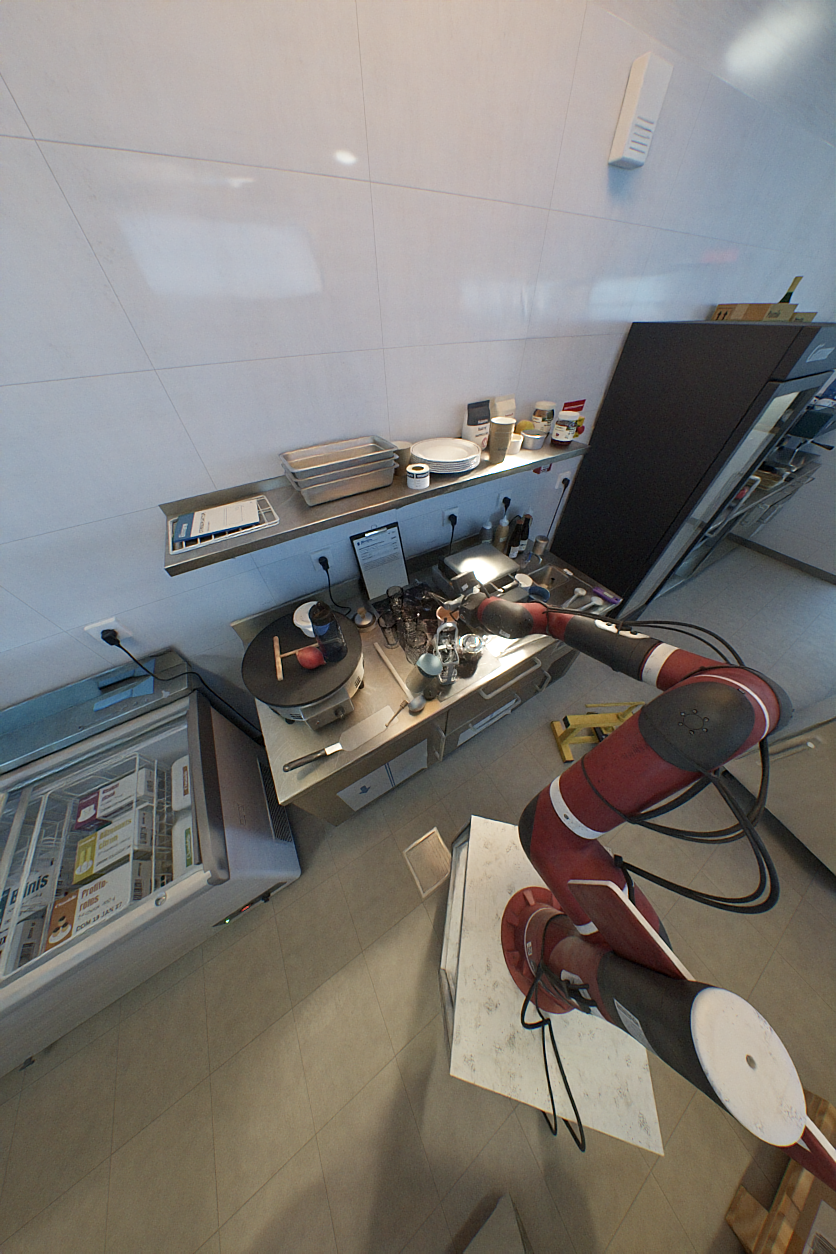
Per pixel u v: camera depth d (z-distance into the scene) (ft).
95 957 2.249
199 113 1.626
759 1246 2.380
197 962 3.853
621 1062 1.864
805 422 6.921
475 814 4.990
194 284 2.007
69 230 1.651
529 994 1.770
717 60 2.680
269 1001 3.616
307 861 4.594
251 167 1.824
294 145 1.851
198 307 2.082
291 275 2.214
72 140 1.497
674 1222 2.621
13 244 1.592
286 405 2.723
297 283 2.258
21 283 1.677
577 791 1.593
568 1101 1.773
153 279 1.907
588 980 1.404
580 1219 2.648
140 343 2.049
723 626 7.735
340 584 4.328
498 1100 3.099
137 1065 3.292
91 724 3.237
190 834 3.322
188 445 2.541
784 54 2.929
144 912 2.345
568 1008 2.008
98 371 2.030
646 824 1.417
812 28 2.904
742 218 3.943
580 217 2.947
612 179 2.871
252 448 2.800
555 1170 2.817
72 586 2.733
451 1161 2.866
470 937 2.288
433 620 4.218
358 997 3.629
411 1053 3.327
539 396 4.118
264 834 3.757
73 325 1.859
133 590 3.030
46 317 1.790
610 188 2.914
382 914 4.157
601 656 2.053
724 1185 2.730
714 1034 0.835
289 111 1.764
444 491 3.108
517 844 2.696
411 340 2.900
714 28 2.520
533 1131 2.966
